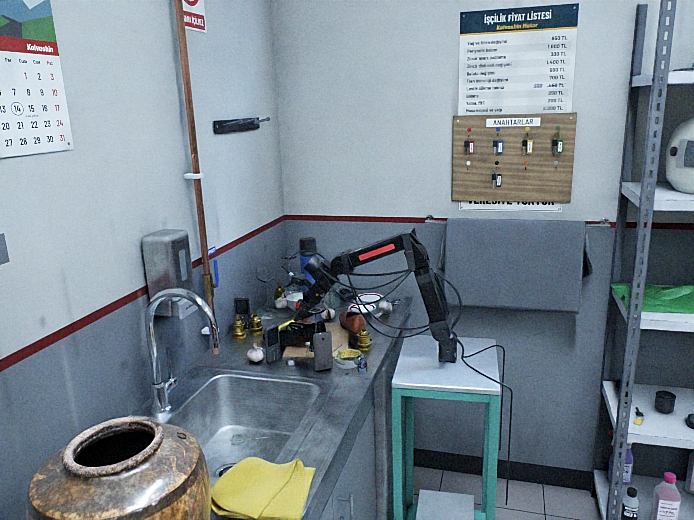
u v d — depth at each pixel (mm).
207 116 1881
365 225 2472
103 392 1446
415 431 2679
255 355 1819
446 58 2198
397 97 2289
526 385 2467
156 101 1609
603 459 2462
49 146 1239
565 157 2164
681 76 1659
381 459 1977
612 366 2343
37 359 1236
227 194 2036
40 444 1254
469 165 2269
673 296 2020
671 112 2040
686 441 1941
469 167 2271
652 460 2403
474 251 2268
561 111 2135
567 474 2526
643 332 2272
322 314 2164
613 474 2042
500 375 2487
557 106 2134
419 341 2024
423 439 2678
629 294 1893
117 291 1481
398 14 2203
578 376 2393
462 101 2222
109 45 1413
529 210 2263
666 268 2185
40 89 1209
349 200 2461
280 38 2354
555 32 2070
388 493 2031
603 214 2195
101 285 1422
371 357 1843
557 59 2092
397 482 1825
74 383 1346
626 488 2348
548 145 2169
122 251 1494
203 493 917
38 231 1224
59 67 1257
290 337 1914
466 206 2327
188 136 1775
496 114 2200
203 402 1682
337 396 1604
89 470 839
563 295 2212
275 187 2450
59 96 1261
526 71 2131
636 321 1877
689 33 1962
